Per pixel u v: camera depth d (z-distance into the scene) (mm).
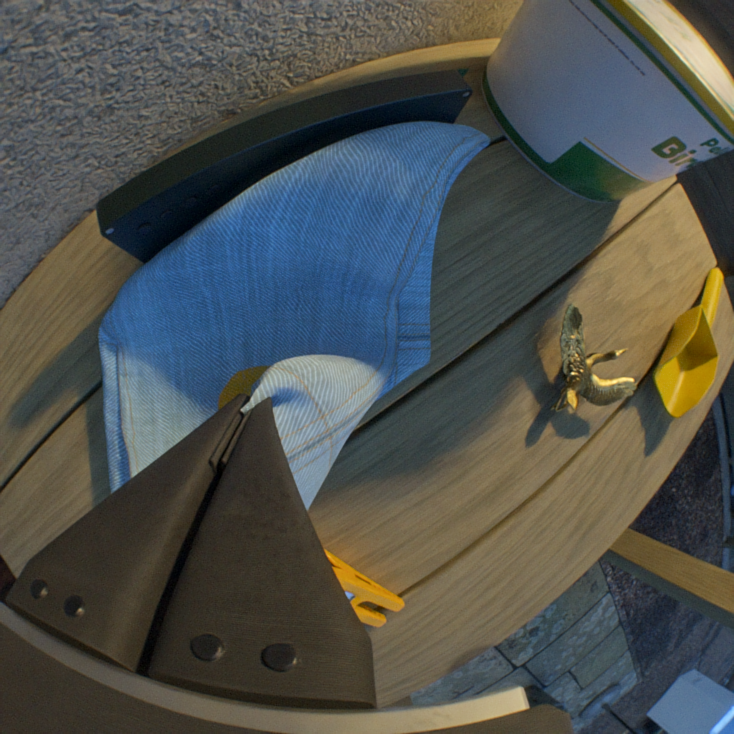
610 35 98
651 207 270
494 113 232
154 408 180
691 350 259
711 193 899
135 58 111
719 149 117
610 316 249
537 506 235
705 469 1366
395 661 216
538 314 238
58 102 97
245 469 76
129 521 55
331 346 199
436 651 221
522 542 233
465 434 227
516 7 207
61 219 179
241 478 73
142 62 118
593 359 224
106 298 193
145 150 191
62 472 183
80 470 186
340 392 141
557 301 241
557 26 123
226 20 125
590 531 244
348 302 200
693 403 225
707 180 881
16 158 101
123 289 162
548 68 155
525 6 140
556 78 156
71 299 188
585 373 221
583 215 249
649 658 1352
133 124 159
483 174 235
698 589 431
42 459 180
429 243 224
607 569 1235
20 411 177
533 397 235
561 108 173
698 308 228
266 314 195
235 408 108
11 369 176
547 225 242
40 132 103
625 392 221
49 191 147
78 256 189
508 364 233
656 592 1312
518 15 154
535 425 235
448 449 225
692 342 254
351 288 189
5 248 146
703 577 445
